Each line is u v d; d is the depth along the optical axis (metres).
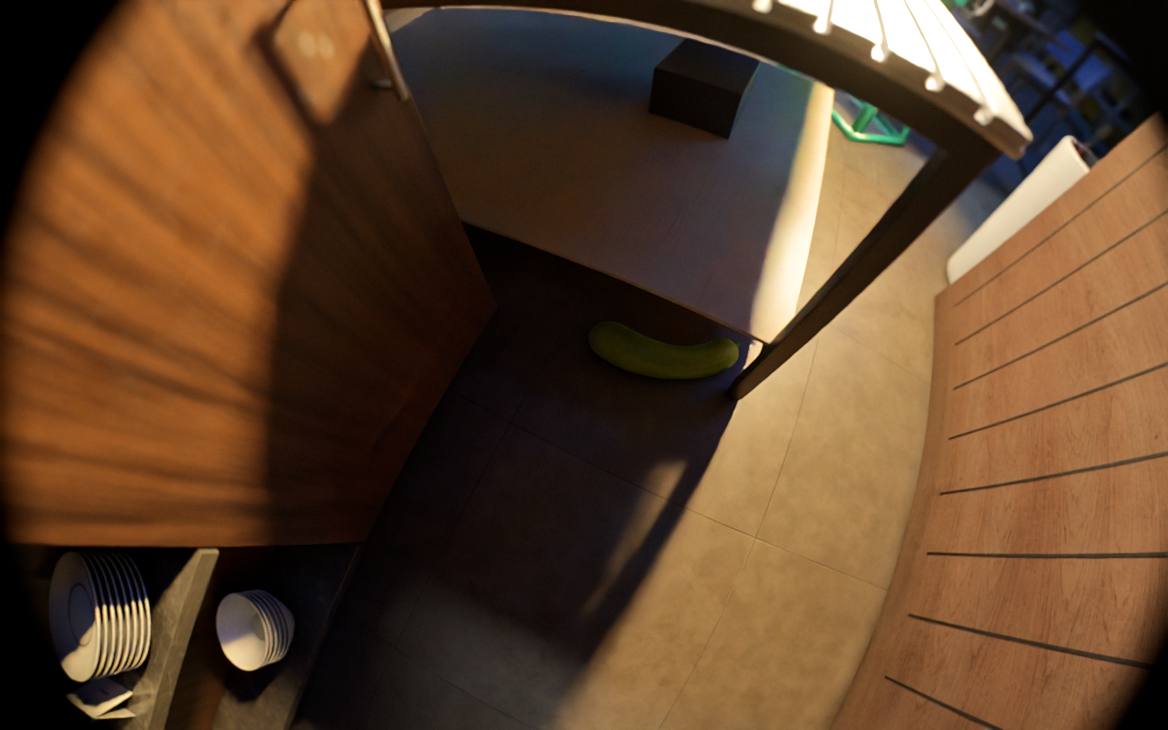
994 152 0.185
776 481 0.814
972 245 0.899
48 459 0.116
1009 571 0.422
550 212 0.756
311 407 0.415
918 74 0.172
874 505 0.793
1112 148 2.203
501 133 0.850
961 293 0.856
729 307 0.691
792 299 0.702
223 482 0.301
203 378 0.250
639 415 0.859
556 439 0.838
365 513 0.626
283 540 0.422
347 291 0.403
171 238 0.177
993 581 0.446
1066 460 0.388
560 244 0.728
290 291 0.321
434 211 0.487
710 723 0.633
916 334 0.953
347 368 0.459
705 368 0.835
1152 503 0.214
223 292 0.244
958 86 0.161
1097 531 0.286
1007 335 0.629
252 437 0.331
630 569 0.752
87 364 0.138
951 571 0.560
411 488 0.792
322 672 0.629
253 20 0.146
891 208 0.313
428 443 0.827
